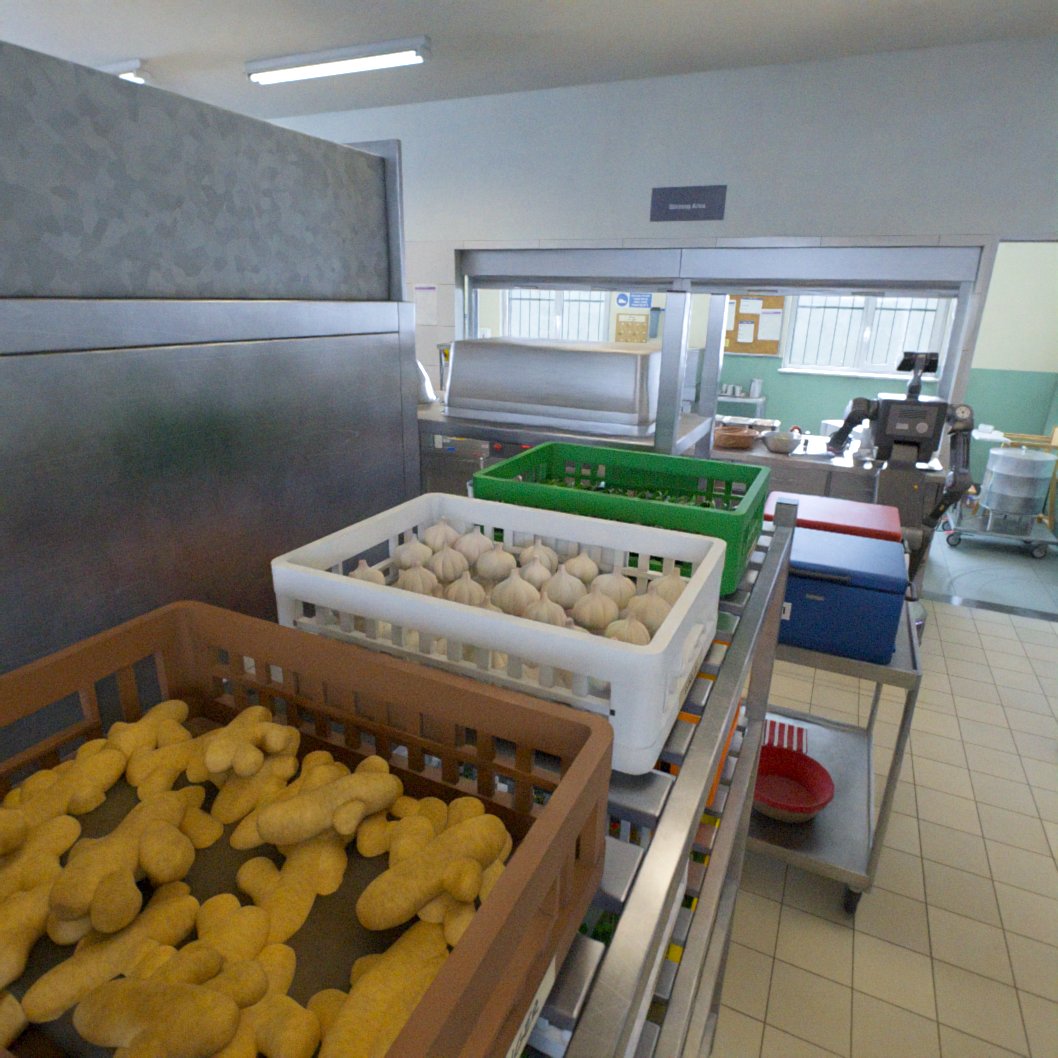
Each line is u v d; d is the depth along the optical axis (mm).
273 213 1112
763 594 919
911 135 3617
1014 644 3691
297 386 1152
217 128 996
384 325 1336
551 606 662
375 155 1309
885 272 3911
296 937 364
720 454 3977
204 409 993
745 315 7023
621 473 1221
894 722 2974
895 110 3617
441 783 500
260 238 1096
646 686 525
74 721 889
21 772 838
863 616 1779
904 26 3237
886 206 3751
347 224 1270
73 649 503
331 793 411
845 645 1814
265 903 375
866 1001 1780
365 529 788
